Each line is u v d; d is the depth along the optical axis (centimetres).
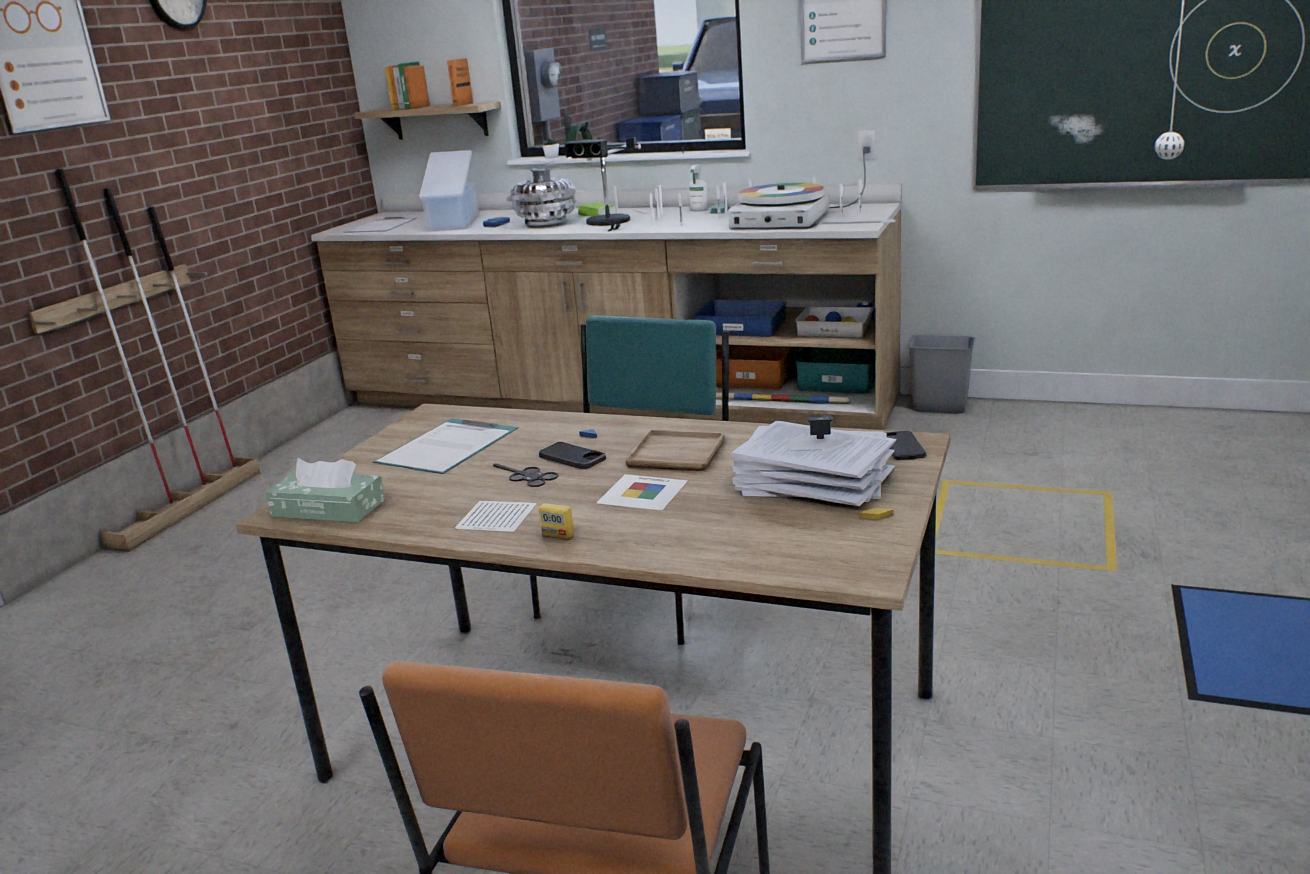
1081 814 236.9
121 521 414.9
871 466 221.5
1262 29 395.6
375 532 230.6
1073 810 238.2
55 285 384.4
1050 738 261.6
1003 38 426.9
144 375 424.4
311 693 259.4
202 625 346.3
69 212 388.1
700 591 206.9
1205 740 256.5
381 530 231.3
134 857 247.8
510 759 160.2
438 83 522.2
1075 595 321.8
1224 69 404.5
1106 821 234.3
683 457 254.2
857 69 451.7
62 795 271.0
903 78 446.6
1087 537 354.8
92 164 396.1
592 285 466.5
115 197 406.5
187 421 446.9
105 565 393.5
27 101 369.1
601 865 172.9
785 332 461.6
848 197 471.0
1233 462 400.0
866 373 463.4
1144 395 458.7
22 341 373.5
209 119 448.5
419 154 540.5
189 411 447.6
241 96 465.0
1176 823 232.2
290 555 389.2
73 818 262.4
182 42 432.6
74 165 388.9
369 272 505.4
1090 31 415.3
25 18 366.6
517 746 158.2
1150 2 404.8
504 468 257.5
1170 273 438.5
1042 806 240.2
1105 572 333.0
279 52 485.6
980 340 476.0
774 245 430.8
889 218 436.7
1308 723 259.3
